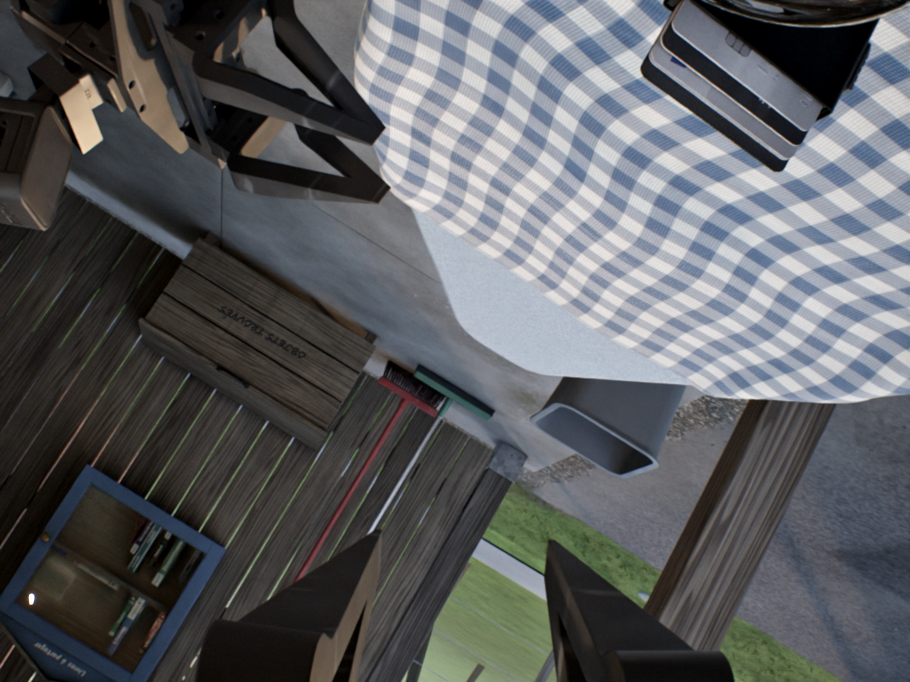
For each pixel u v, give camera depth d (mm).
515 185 793
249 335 4796
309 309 4860
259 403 4874
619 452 3071
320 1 2725
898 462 3283
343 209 3828
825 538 4178
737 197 660
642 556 5881
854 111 542
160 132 606
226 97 521
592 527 5899
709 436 3895
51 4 550
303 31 519
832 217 626
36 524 4914
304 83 3155
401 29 689
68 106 552
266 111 523
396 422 5266
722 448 3929
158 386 5119
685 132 631
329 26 2807
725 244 713
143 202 5013
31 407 5008
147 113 584
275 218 4271
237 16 517
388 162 853
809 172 603
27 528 4905
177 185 4547
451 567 5175
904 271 636
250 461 5121
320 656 217
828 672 5976
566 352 1023
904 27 479
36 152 539
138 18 563
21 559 4875
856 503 3724
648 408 2810
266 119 604
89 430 5030
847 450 3398
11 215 551
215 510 5053
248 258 4911
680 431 4000
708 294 783
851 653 5399
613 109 649
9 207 542
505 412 4896
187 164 4262
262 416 5111
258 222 4417
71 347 5088
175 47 524
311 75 526
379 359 5214
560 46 622
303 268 4625
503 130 735
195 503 5044
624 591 6887
